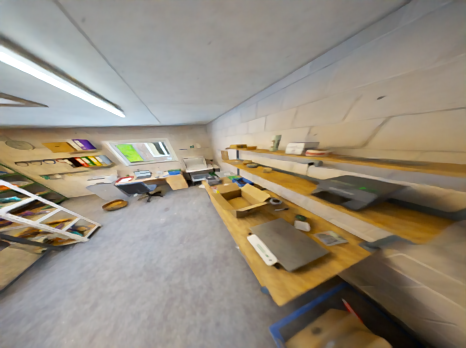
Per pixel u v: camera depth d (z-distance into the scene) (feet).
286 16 1.187
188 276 3.505
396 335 2.088
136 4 1.009
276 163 3.714
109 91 2.573
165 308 2.856
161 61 1.731
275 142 2.728
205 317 2.672
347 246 2.198
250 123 4.066
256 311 2.717
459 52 1.033
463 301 1.561
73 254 4.463
